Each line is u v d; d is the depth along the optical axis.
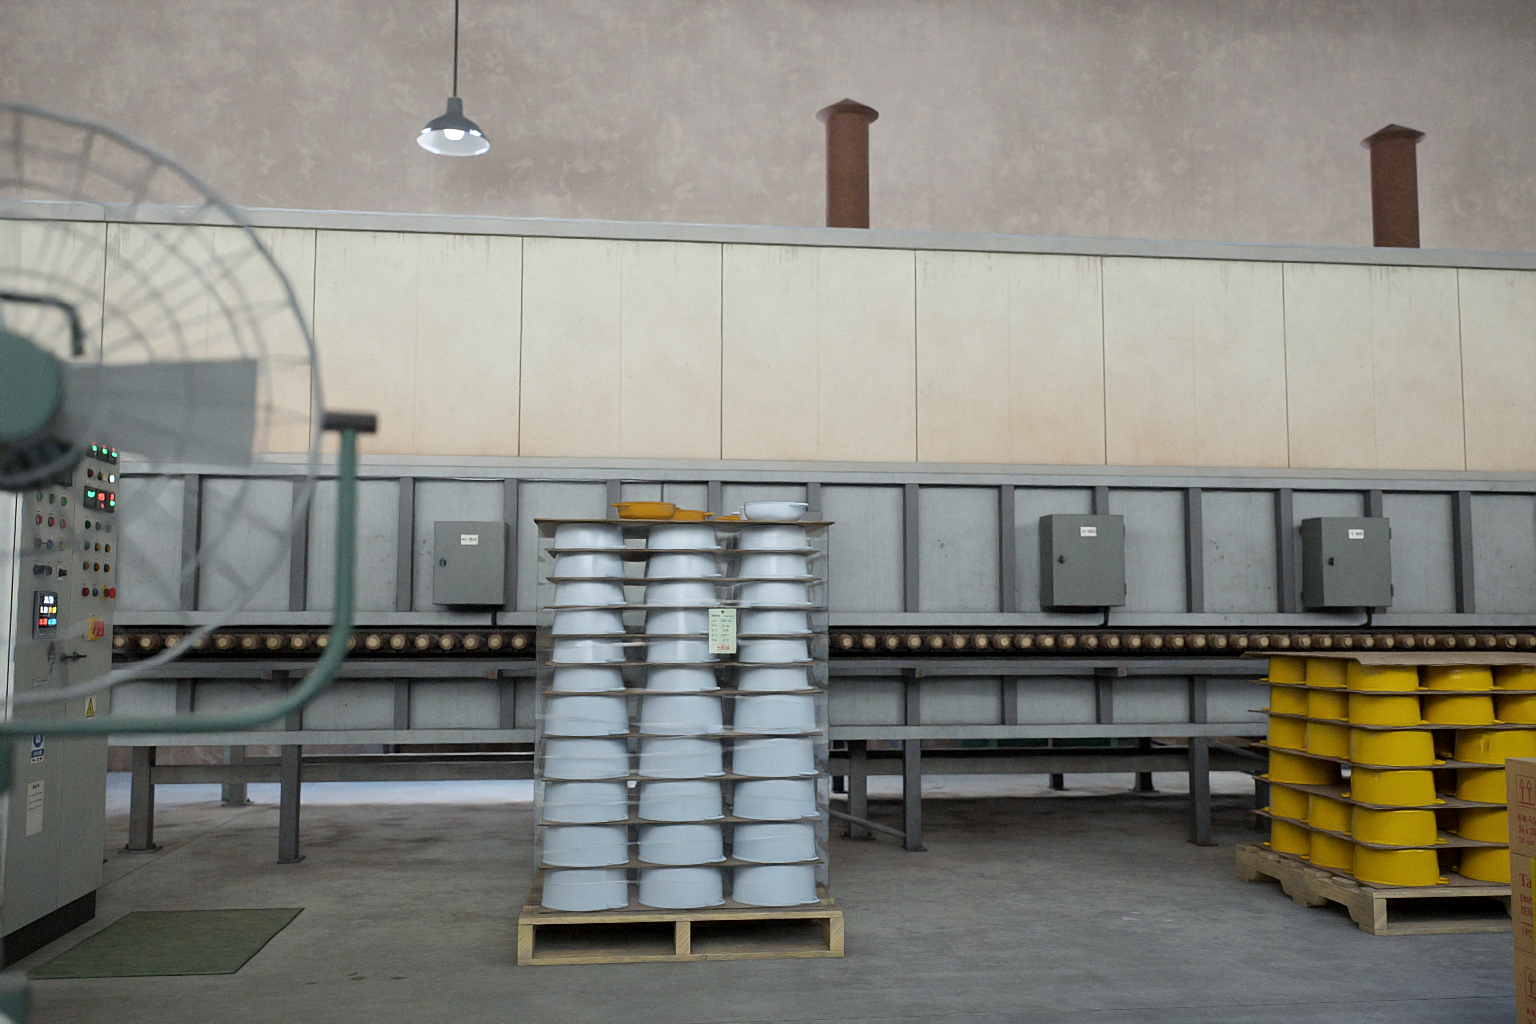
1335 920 4.664
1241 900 4.997
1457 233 10.705
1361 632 6.490
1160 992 3.756
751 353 6.222
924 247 6.331
